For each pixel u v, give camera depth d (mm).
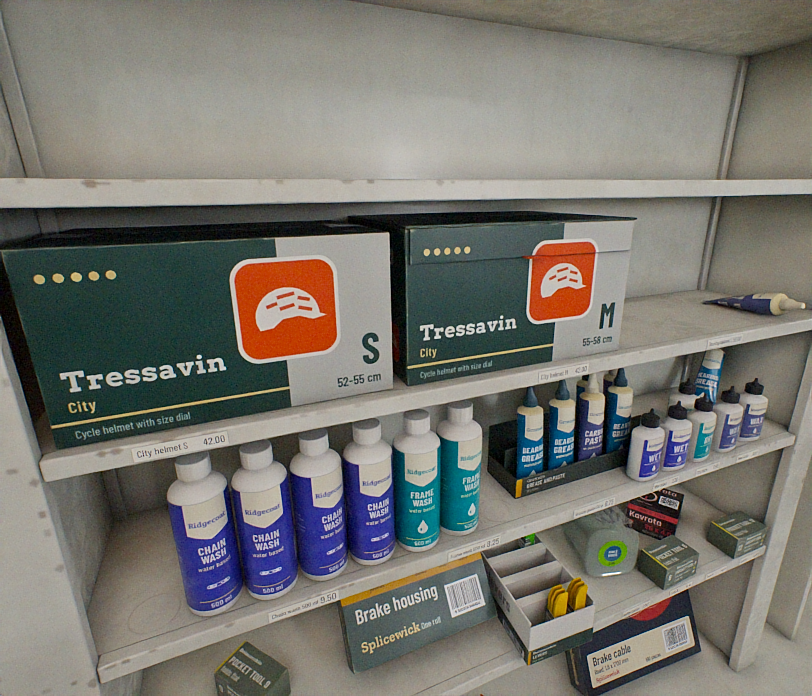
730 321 832
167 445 454
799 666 1149
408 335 550
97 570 613
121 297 420
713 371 1043
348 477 586
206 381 471
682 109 932
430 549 647
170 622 542
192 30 589
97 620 547
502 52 754
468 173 789
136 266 418
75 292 405
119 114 583
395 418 868
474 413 938
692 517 1109
